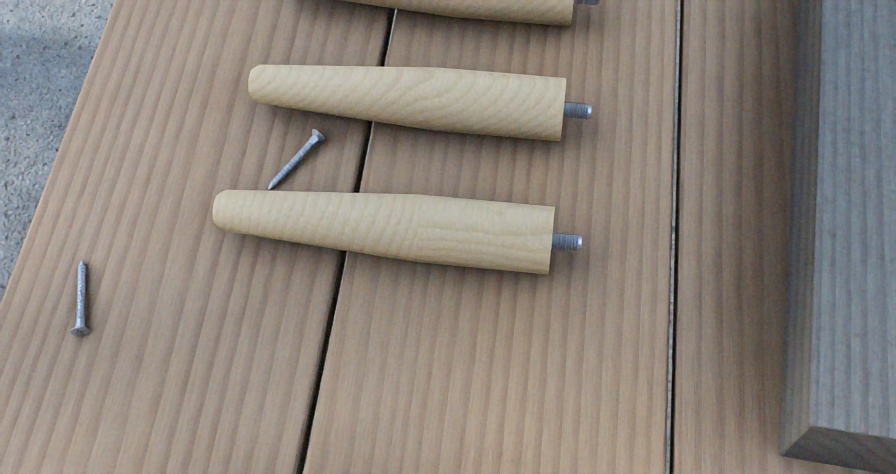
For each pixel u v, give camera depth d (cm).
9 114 79.2
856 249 38.7
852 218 39.4
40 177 76.3
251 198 42.4
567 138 46.7
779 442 39.6
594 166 45.9
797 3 50.4
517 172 45.8
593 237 44.1
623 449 39.5
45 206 45.2
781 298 42.6
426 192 45.3
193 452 39.7
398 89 44.7
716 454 39.4
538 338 41.8
